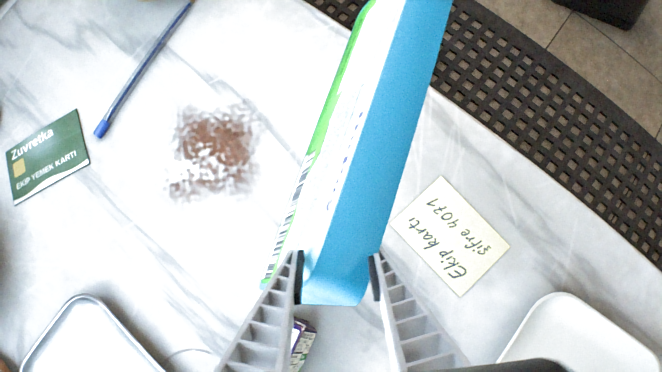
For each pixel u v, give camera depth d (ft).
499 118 4.487
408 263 1.244
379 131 0.627
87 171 1.359
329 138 0.753
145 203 1.323
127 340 1.205
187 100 1.393
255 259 1.269
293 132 1.349
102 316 1.228
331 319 1.220
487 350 1.177
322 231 0.603
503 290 1.212
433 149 1.315
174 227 1.302
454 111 1.338
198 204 1.314
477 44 4.726
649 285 1.182
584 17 4.757
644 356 1.095
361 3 4.873
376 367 1.184
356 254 0.591
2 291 1.280
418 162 1.308
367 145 0.619
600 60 4.622
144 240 1.297
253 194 1.312
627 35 4.684
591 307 1.129
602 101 4.490
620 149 4.377
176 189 1.326
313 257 0.594
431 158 1.309
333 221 0.589
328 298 0.605
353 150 0.619
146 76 1.423
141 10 1.489
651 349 1.135
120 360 1.204
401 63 0.655
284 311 0.472
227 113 1.375
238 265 1.267
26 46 1.498
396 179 0.623
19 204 1.348
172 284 1.263
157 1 1.493
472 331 1.192
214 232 1.292
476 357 1.174
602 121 4.458
